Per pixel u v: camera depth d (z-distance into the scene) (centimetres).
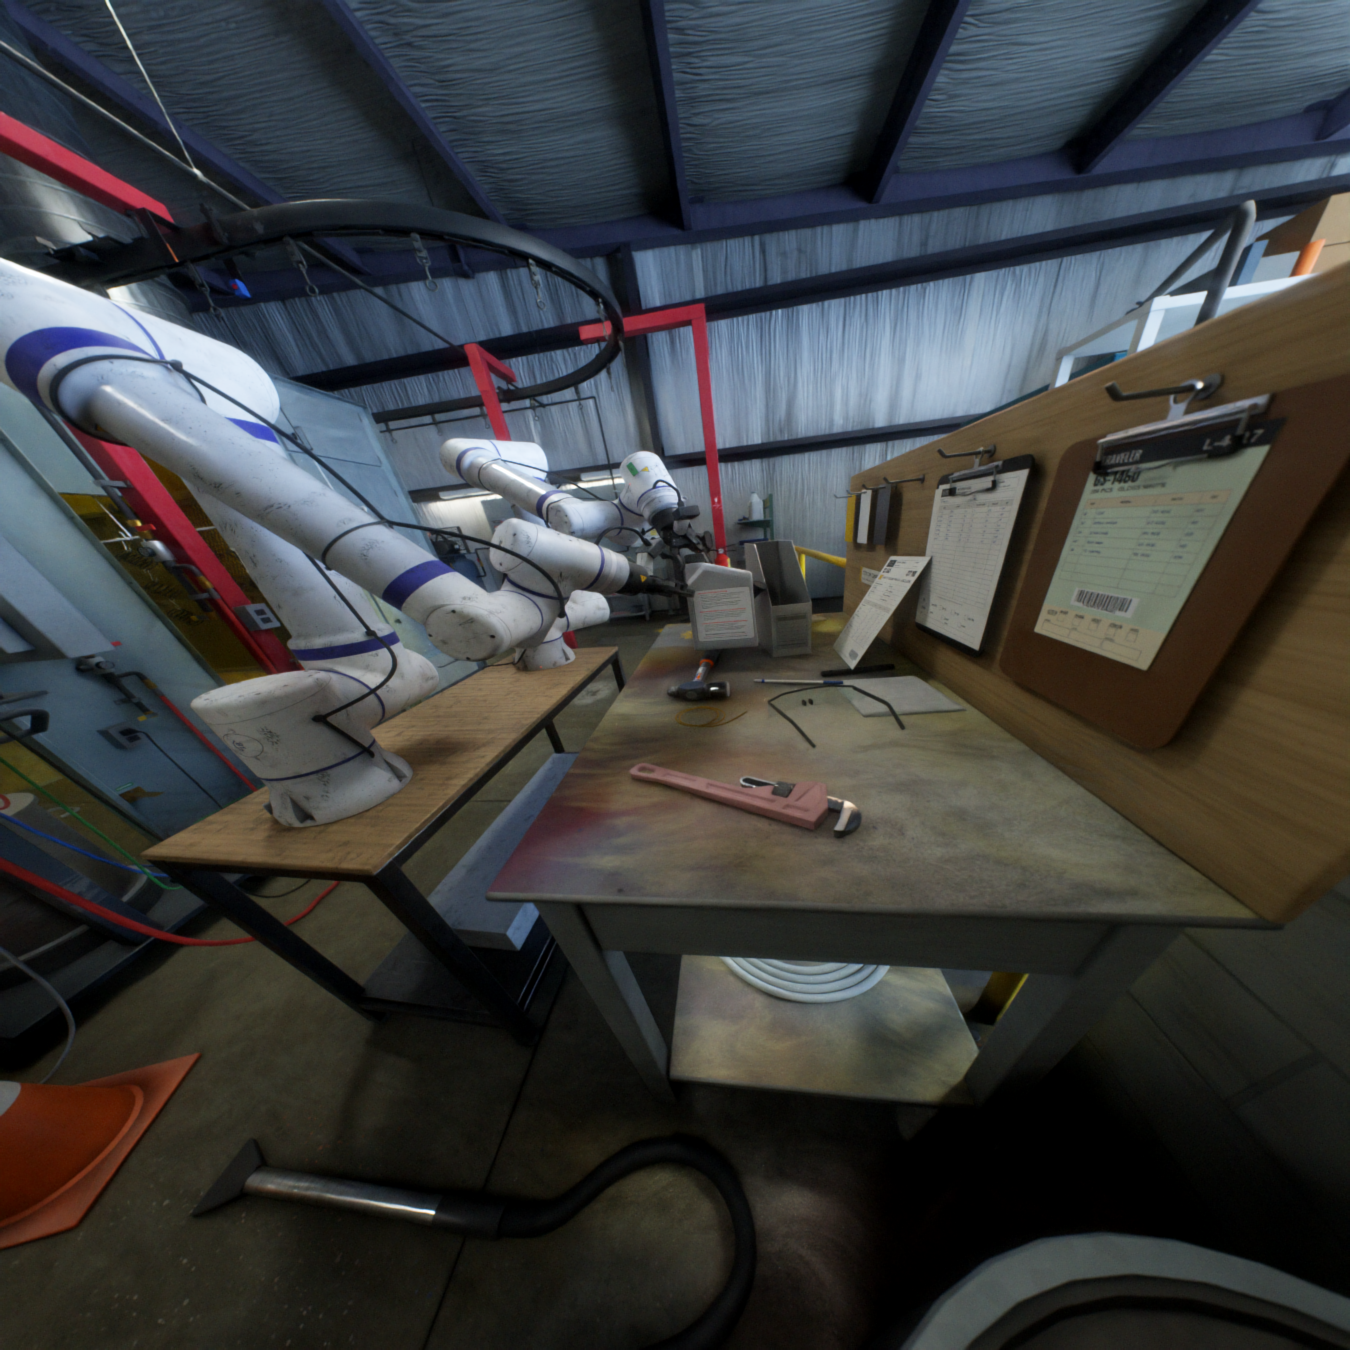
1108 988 38.8
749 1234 60.8
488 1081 83.6
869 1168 67.4
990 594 53.2
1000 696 55.5
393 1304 59.5
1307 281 23.7
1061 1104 72.2
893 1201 63.9
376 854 56.8
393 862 57.9
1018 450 48.0
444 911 100.2
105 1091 83.1
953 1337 22.2
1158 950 34.7
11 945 103.4
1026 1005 47.2
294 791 63.0
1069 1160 66.0
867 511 95.7
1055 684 43.6
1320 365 23.4
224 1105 84.2
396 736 95.0
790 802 42.9
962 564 59.1
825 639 106.2
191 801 176.8
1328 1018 38.2
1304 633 25.1
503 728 93.3
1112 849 35.5
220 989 108.3
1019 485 46.4
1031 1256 24.3
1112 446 35.1
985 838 38.1
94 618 154.6
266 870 59.2
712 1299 57.3
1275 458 24.8
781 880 35.9
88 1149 76.6
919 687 70.6
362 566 48.1
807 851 38.7
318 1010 100.5
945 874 34.8
